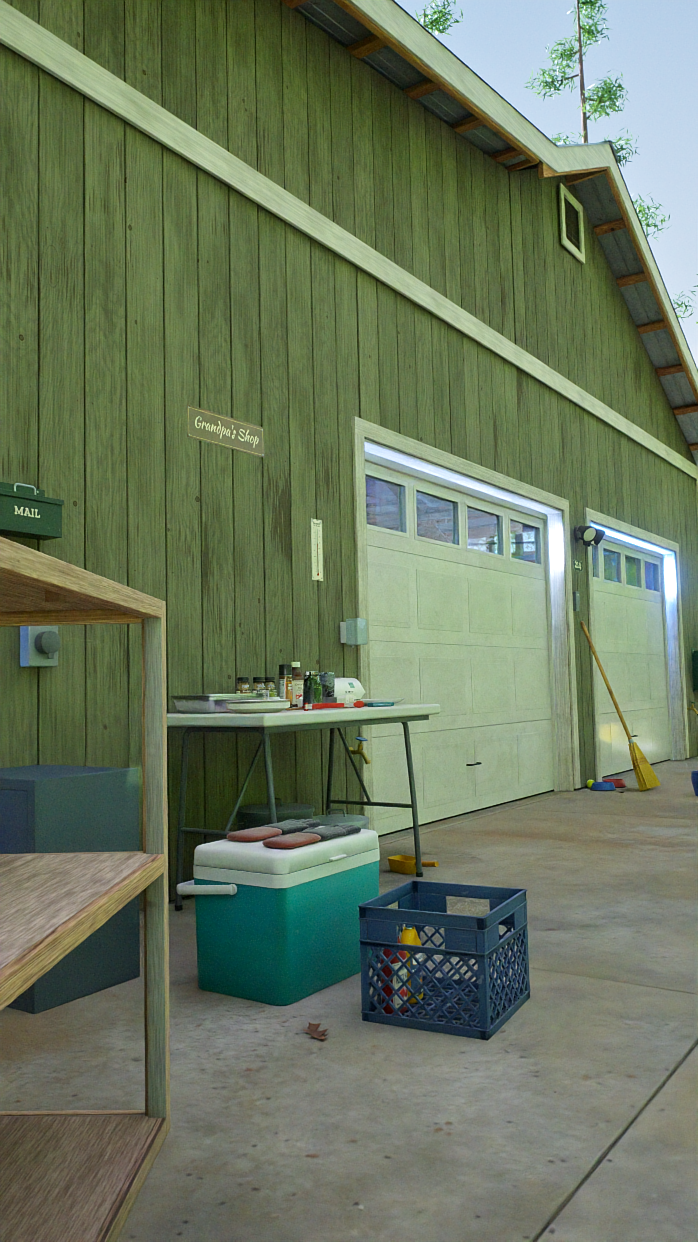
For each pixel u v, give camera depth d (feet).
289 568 14.534
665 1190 4.999
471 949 7.259
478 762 20.132
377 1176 5.214
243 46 14.418
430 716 18.678
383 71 18.001
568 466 24.499
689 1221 4.707
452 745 19.339
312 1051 7.032
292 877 8.170
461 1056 6.868
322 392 15.562
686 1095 6.134
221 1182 5.190
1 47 10.755
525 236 23.106
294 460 14.814
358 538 16.047
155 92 12.774
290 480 14.709
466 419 19.835
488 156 21.605
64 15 11.549
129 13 12.464
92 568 11.361
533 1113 5.931
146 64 12.666
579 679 24.185
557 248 24.847
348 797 15.439
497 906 8.267
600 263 27.651
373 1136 5.679
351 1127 5.802
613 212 26.884
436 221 19.288
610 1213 4.795
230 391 13.656
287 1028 7.522
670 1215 4.764
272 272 14.655
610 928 10.324
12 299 10.661
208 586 13.014
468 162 20.712
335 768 15.193
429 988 8.325
